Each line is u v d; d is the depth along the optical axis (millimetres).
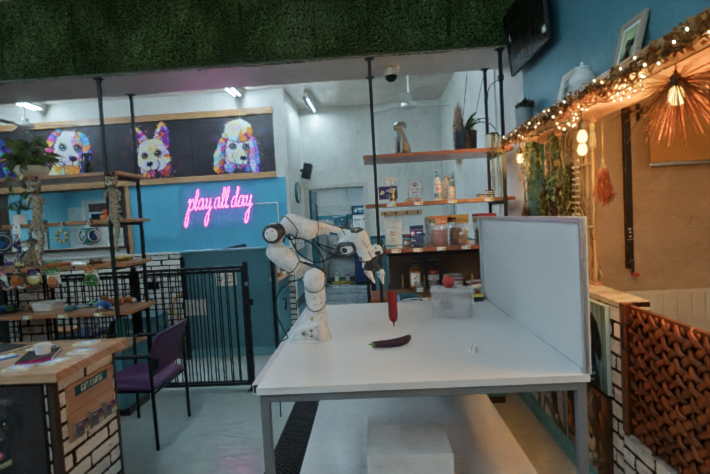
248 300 4142
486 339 2270
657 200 3290
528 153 3039
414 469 2044
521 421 3286
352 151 7394
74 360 2187
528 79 3177
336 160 7414
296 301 6347
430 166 7344
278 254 2384
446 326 2571
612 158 3291
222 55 3448
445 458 2036
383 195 7400
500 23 3335
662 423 1841
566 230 1873
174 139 6309
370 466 2050
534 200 3018
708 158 3172
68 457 2135
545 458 2787
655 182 3285
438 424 2315
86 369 2297
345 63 3503
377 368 1931
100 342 2511
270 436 1798
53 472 2073
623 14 1962
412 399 3227
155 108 6307
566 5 2514
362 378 1823
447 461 2036
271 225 2332
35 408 2037
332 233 2490
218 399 4016
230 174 6273
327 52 3388
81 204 9826
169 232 6386
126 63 3462
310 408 3709
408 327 2596
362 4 3353
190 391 4248
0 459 2058
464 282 4007
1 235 3571
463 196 5757
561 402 2832
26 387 2034
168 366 3531
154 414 3136
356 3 3379
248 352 4168
